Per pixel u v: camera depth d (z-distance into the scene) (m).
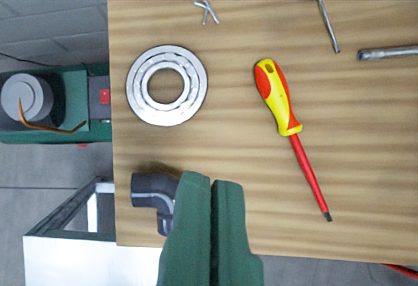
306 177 0.373
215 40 0.392
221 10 0.386
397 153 0.357
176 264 0.092
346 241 0.380
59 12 0.806
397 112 0.353
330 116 0.369
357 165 0.368
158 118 0.401
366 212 0.371
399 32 0.345
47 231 0.648
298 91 0.375
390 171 0.361
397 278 1.054
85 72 0.859
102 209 1.293
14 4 0.735
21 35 0.997
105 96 0.762
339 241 0.381
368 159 0.365
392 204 0.364
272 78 0.355
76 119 0.880
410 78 0.347
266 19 0.375
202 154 0.411
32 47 1.158
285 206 0.392
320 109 0.371
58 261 0.608
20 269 1.427
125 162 0.439
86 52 1.238
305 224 0.389
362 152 0.365
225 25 0.387
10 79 0.670
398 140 0.356
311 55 0.367
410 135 0.353
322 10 0.360
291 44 0.371
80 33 1.009
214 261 0.097
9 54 1.251
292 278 1.134
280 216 0.395
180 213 0.110
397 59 0.348
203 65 0.399
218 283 0.090
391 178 0.361
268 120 0.386
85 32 1.000
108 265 0.582
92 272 0.592
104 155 1.266
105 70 0.896
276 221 0.397
